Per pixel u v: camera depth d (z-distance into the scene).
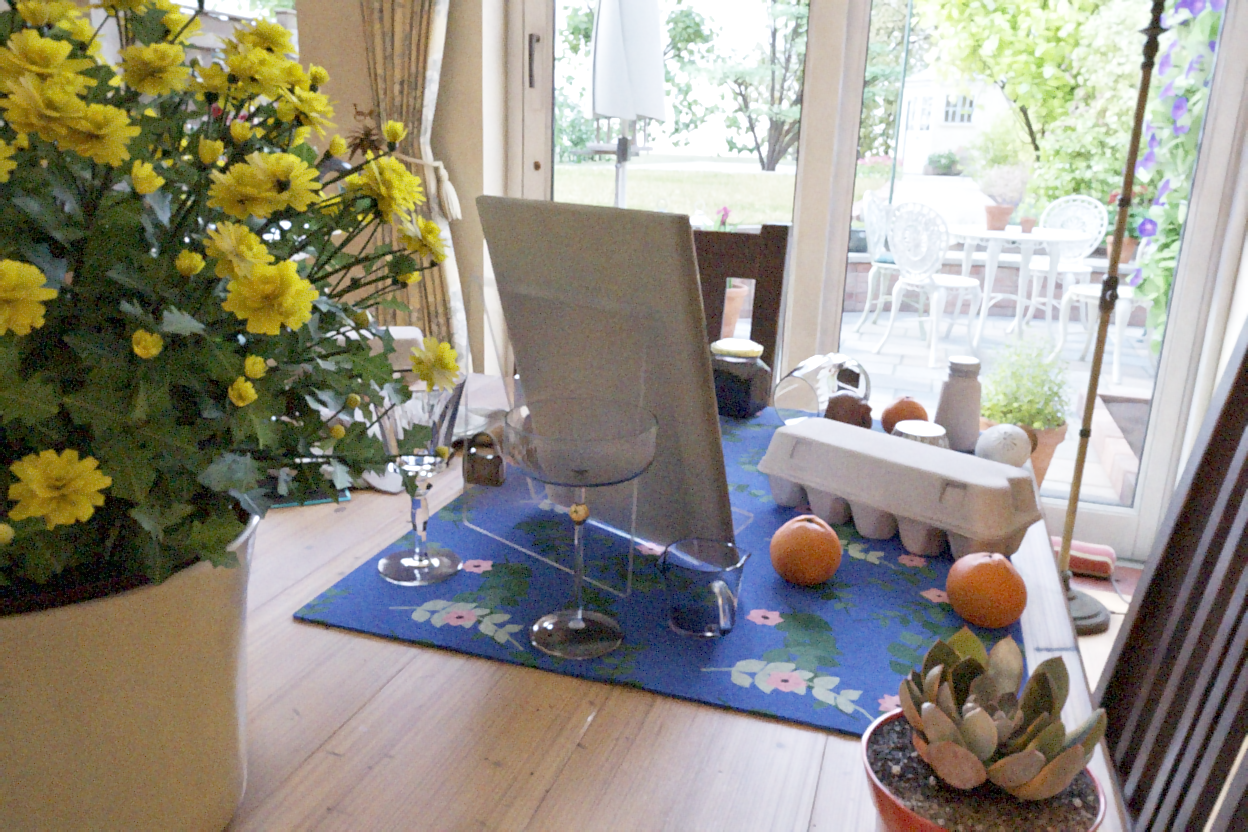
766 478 1.034
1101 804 0.420
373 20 2.689
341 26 2.871
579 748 0.572
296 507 0.923
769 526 0.908
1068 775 0.391
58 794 0.415
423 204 2.788
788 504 0.943
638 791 0.536
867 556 0.848
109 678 0.410
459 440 1.143
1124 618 0.878
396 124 0.422
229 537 0.344
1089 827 0.405
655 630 0.705
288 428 0.400
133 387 0.329
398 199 0.421
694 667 0.659
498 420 1.203
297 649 0.671
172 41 0.406
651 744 0.578
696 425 0.738
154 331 0.348
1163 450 2.659
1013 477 0.827
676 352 0.716
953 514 0.810
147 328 0.345
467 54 2.770
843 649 0.689
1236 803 0.604
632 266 0.706
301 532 0.866
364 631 0.695
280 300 0.316
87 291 0.375
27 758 0.404
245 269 0.319
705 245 1.433
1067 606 0.776
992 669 0.465
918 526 0.838
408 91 2.720
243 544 0.458
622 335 0.750
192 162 0.395
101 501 0.309
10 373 0.314
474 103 2.800
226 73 0.394
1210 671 0.698
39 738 0.403
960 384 1.128
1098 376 2.263
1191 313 2.555
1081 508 2.771
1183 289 2.548
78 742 0.411
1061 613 0.761
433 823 0.506
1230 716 0.646
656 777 0.548
